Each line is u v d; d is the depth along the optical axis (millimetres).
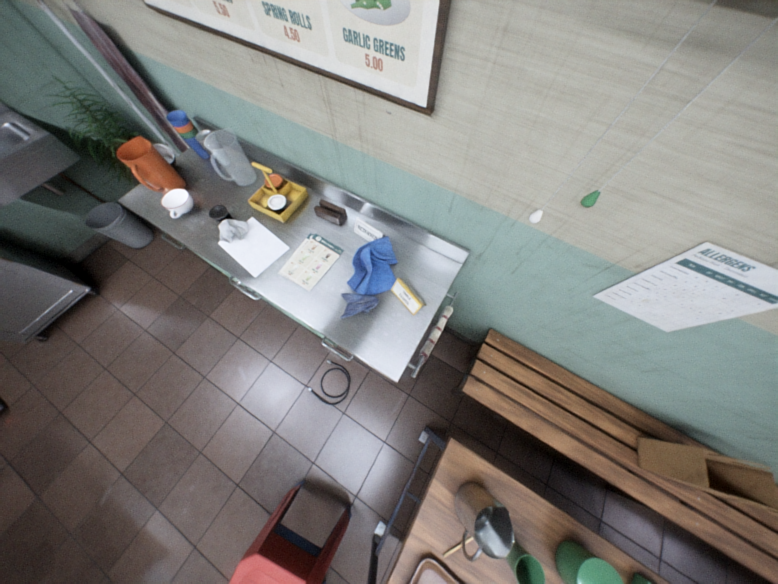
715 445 1073
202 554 1275
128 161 915
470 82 481
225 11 621
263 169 914
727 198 418
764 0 273
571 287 775
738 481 926
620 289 677
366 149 768
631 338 816
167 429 1500
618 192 497
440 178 706
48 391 1579
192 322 1771
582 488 1402
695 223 470
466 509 695
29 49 1357
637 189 476
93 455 1443
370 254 969
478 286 1061
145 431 1495
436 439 1149
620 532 1326
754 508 1020
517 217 673
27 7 1207
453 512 773
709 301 572
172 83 1060
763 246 444
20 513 1334
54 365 1643
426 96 527
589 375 1170
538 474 1427
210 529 1315
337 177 969
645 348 819
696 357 733
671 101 366
